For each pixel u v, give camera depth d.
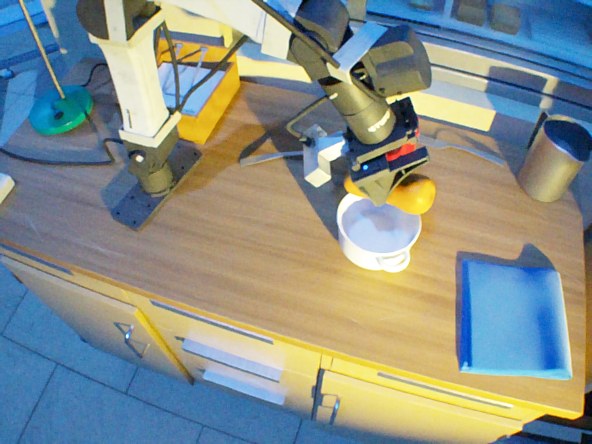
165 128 0.670
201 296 0.692
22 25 1.547
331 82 0.490
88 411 1.420
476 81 0.881
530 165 0.768
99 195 0.805
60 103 0.915
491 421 0.755
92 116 0.929
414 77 0.447
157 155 0.682
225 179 0.824
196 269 0.719
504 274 0.704
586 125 0.849
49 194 0.808
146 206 0.776
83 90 0.956
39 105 0.930
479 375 0.618
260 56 0.957
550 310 0.656
